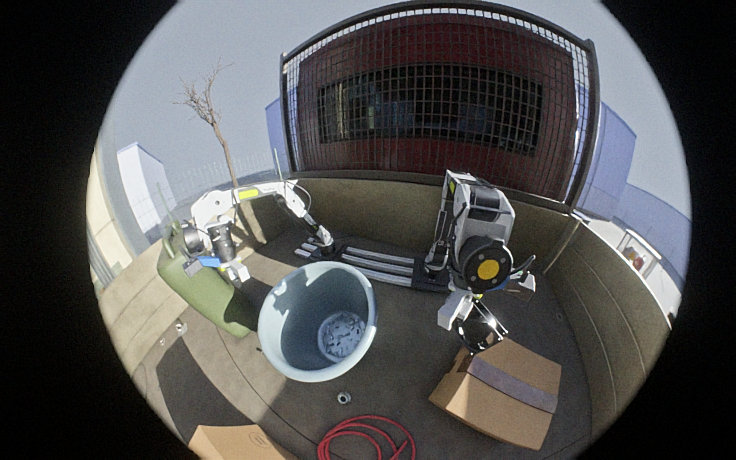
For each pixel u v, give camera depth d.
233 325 0.220
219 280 0.216
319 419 0.113
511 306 0.401
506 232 0.135
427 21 0.246
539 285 0.447
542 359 0.119
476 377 0.150
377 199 0.705
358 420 0.132
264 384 0.146
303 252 0.687
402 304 0.482
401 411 0.160
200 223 0.123
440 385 0.204
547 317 0.293
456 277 0.196
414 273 0.584
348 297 0.396
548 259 0.473
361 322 0.410
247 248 0.627
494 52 0.247
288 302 0.272
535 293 0.416
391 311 0.455
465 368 0.180
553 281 0.412
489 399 0.098
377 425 0.123
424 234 0.713
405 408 0.167
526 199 0.456
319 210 0.910
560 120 0.236
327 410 0.143
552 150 0.352
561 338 0.186
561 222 0.386
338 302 0.416
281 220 0.887
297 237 0.855
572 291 0.269
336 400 0.175
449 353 0.301
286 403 0.124
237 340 0.225
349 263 0.676
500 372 0.141
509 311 0.384
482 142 0.446
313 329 0.340
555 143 0.328
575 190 0.315
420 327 0.395
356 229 0.869
